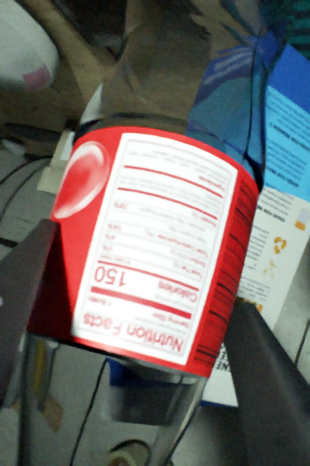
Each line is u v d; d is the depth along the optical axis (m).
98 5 0.256
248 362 0.098
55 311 0.088
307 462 0.072
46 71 0.351
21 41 0.318
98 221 0.090
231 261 0.098
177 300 0.087
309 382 0.506
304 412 0.079
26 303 0.066
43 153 0.921
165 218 0.089
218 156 0.097
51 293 0.091
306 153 0.261
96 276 0.086
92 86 0.428
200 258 0.090
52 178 0.562
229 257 0.097
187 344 0.088
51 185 0.560
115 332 0.083
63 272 0.090
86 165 0.099
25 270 0.072
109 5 0.251
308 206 0.269
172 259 0.088
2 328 0.058
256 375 0.093
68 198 0.099
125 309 0.084
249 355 0.098
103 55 0.351
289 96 0.248
